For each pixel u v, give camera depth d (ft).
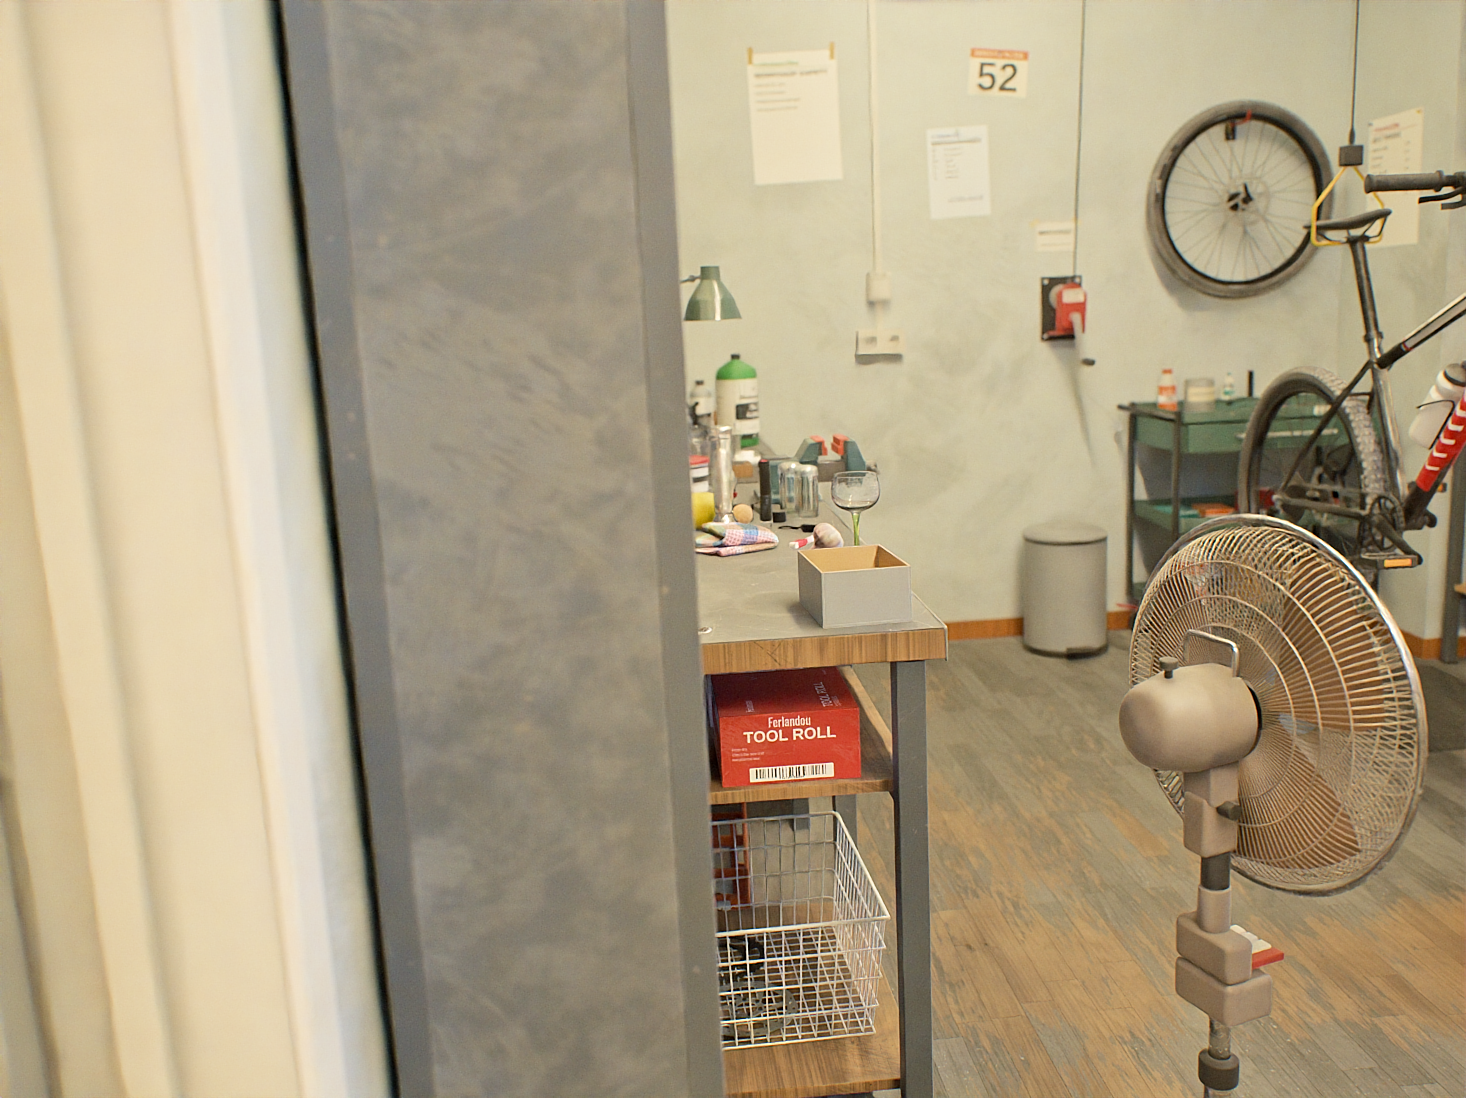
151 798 2.574
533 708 3.259
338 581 3.296
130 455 2.444
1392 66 13.762
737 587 6.361
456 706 3.242
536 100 2.982
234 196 2.488
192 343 2.414
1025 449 15.124
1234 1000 4.968
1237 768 4.875
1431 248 13.285
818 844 9.900
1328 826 4.771
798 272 14.527
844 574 5.461
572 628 3.227
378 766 3.255
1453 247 13.027
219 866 2.612
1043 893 8.929
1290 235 14.890
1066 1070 6.908
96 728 2.499
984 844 9.760
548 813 3.315
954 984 7.815
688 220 14.324
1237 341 15.079
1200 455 15.307
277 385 2.847
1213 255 14.864
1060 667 14.171
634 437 3.149
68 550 2.430
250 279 2.559
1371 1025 7.186
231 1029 2.681
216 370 2.408
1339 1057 6.908
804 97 14.169
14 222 2.313
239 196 2.520
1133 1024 7.306
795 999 6.696
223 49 2.475
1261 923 8.374
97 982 2.638
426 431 3.106
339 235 3.005
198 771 2.571
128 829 2.542
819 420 14.866
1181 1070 6.860
